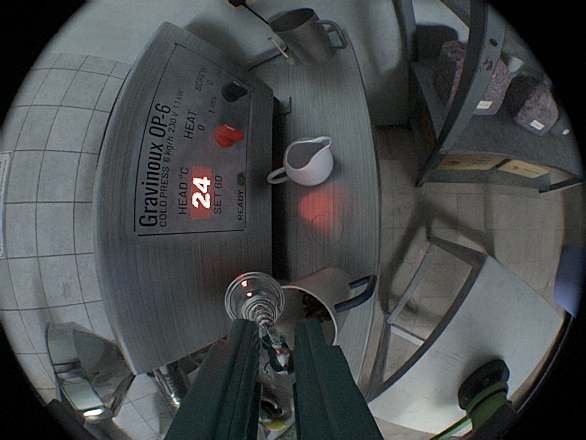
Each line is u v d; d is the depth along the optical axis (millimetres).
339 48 276
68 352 86
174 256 201
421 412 259
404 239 939
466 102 159
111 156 126
